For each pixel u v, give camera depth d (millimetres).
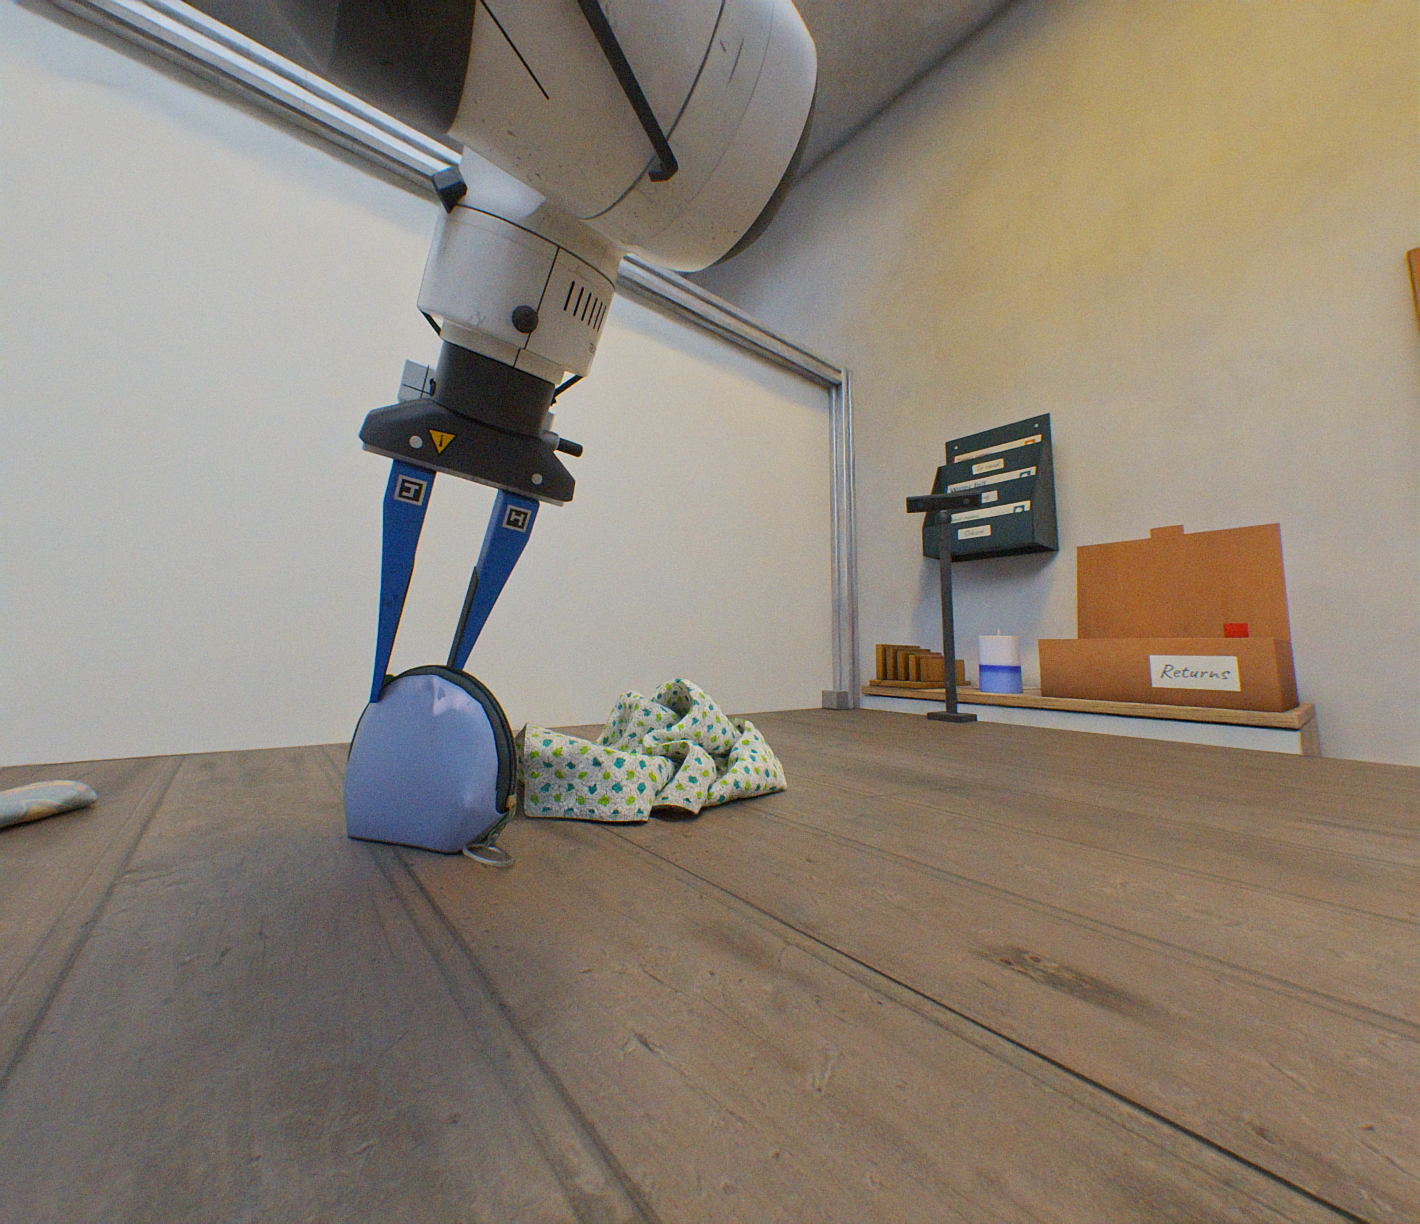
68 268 513
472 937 206
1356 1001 178
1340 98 1037
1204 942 213
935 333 1629
